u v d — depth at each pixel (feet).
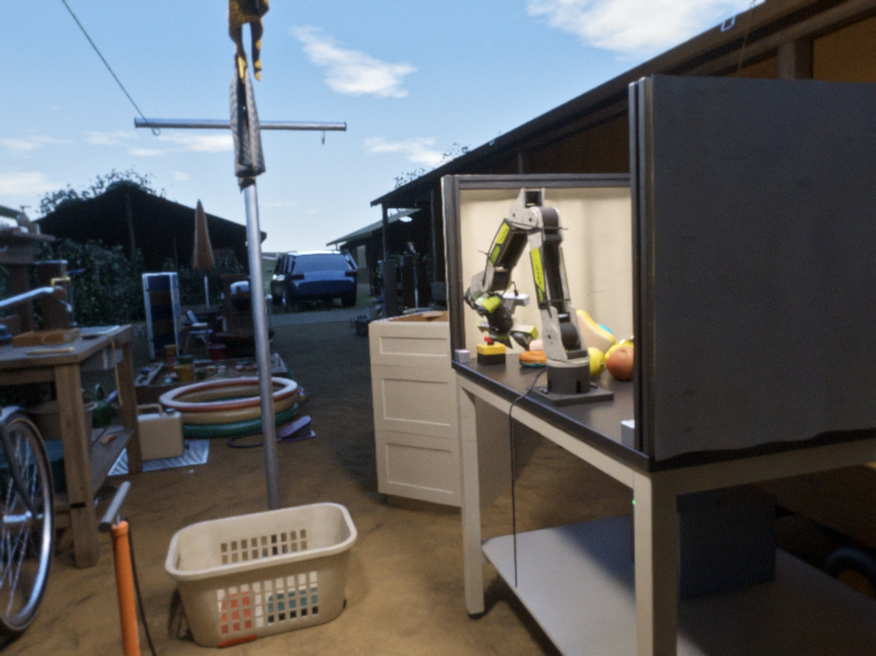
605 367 5.023
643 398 3.119
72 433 7.884
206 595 6.068
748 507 5.400
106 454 10.016
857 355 3.371
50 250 22.057
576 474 10.647
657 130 2.903
